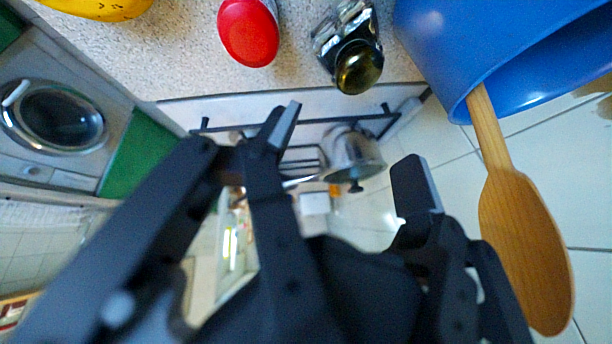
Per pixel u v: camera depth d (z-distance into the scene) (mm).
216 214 2172
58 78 729
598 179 128
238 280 3716
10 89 547
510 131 191
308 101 300
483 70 90
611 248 122
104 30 150
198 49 183
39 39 652
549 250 60
